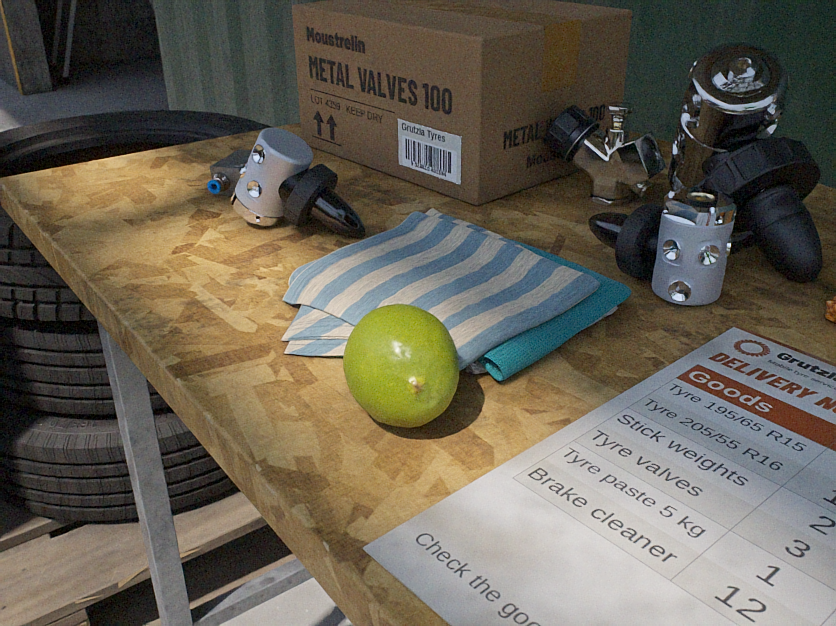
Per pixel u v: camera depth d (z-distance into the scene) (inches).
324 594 53.40
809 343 20.19
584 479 15.73
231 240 26.19
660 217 22.55
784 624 12.70
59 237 26.55
